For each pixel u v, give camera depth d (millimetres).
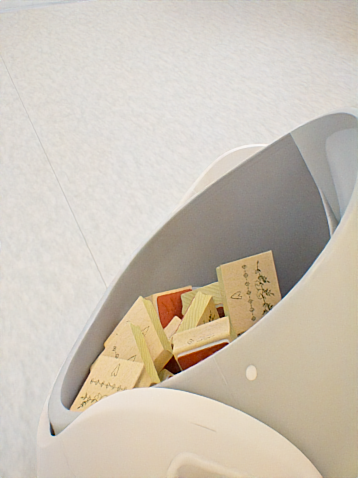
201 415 499
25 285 1382
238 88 2239
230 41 2627
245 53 2516
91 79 2302
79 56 2487
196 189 920
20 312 1313
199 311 816
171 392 515
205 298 826
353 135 749
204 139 1930
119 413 522
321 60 2457
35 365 1197
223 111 2088
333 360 486
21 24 2798
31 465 1025
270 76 2328
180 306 898
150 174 1762
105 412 530
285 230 877
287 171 841
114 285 859
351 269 499
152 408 511
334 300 489
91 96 2182
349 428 496
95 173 1766
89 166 1797
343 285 493
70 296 1354
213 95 2191
